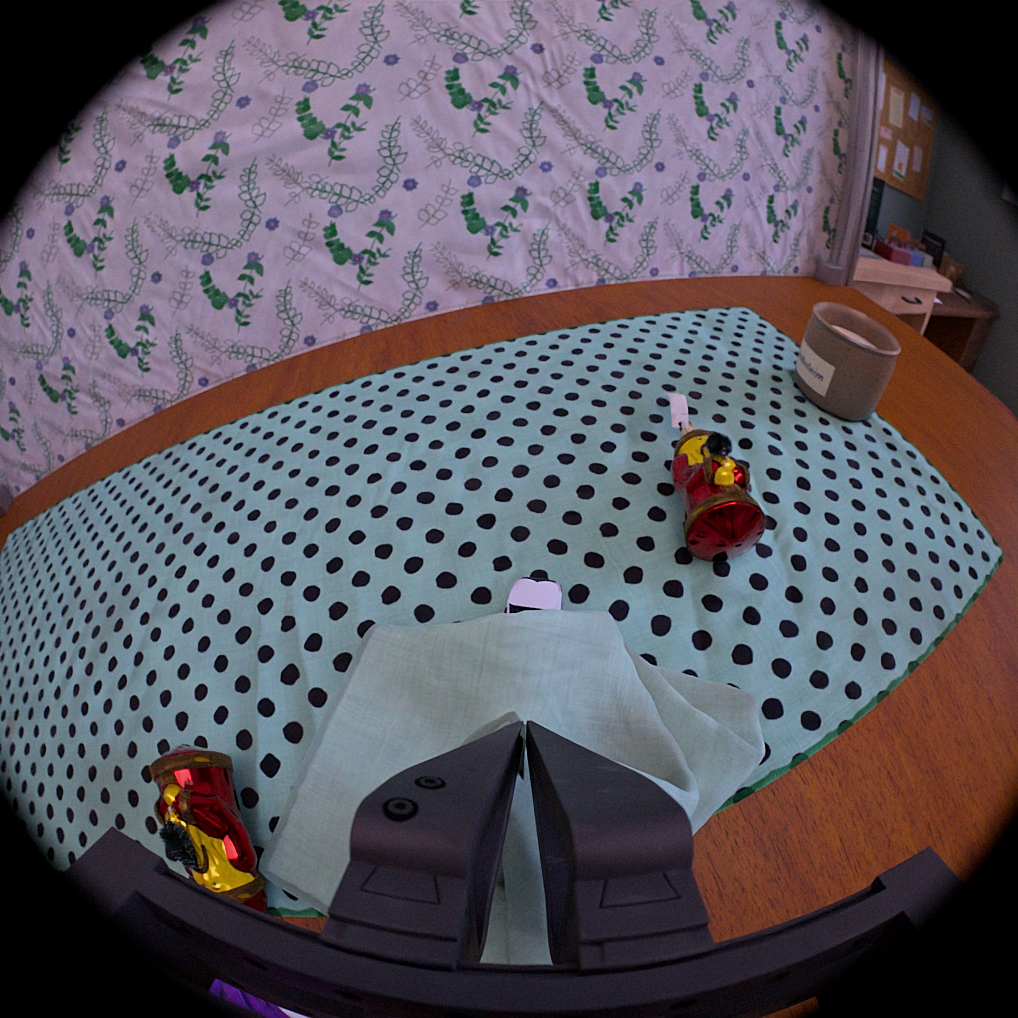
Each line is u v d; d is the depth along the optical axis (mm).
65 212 203
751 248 529
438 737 183
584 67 302
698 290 512
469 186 389
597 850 52
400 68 265
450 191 388
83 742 165
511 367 394
